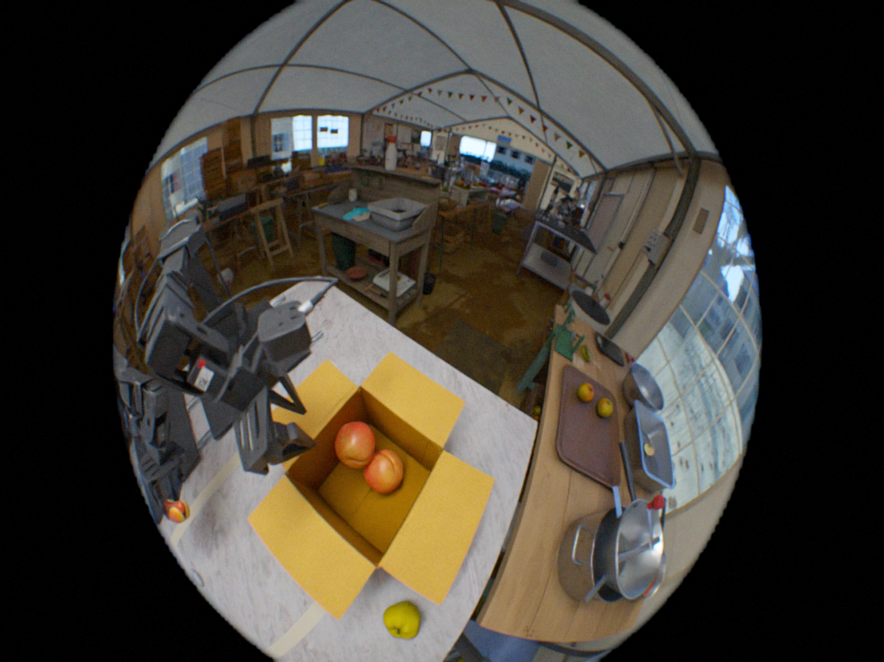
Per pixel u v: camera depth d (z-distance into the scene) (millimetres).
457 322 2076
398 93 4287
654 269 1093
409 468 437
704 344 505
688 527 219
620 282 1702
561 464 529
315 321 680
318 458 325
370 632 192
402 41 2018
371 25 1403
